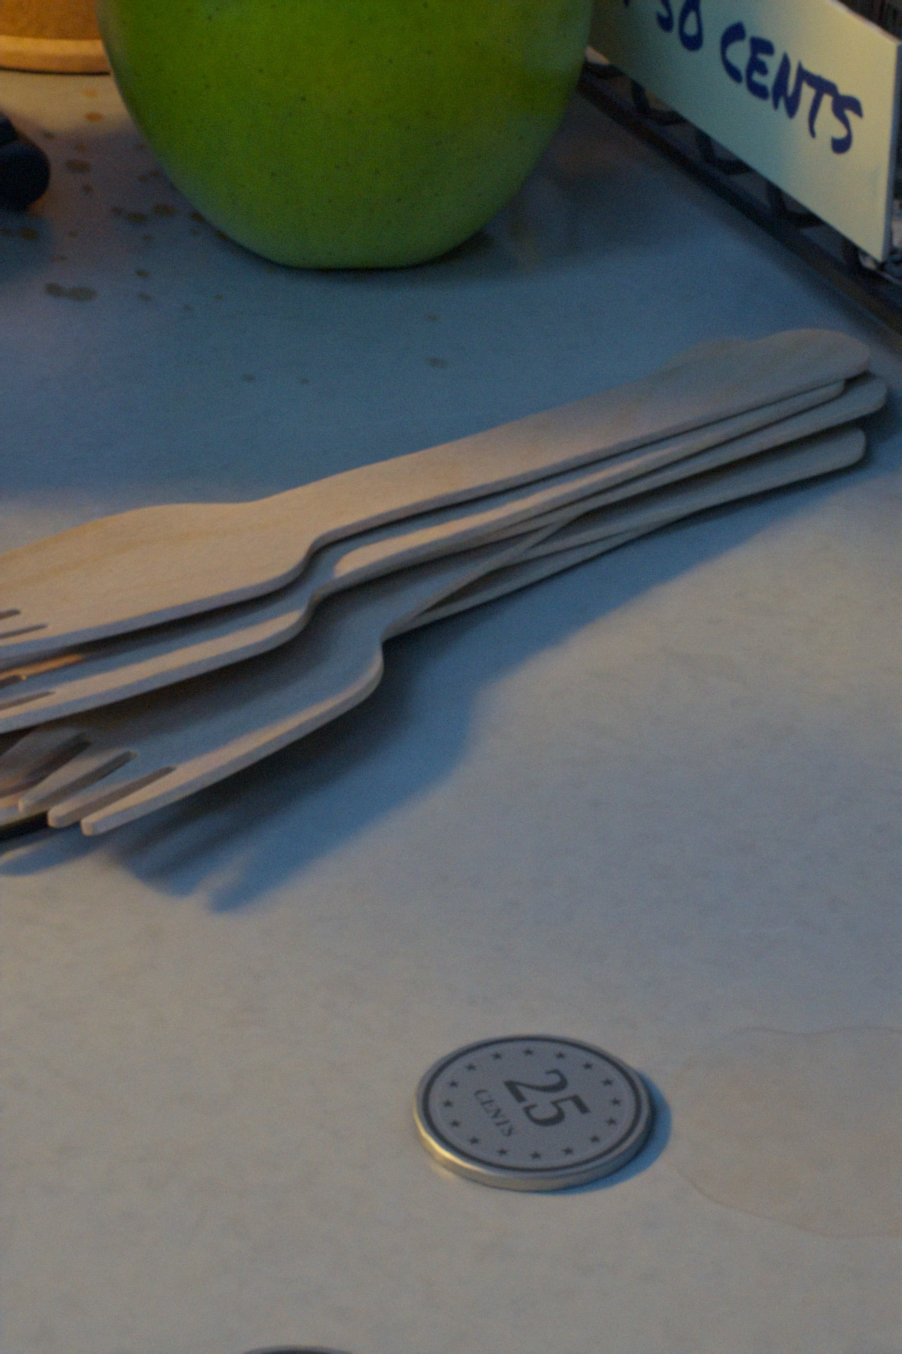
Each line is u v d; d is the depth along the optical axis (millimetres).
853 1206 337
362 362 502
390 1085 353
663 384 470
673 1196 338
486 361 503
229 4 492
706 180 535
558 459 446
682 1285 327
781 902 382
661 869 388
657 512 454
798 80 495
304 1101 351
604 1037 361
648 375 485
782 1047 359
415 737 412
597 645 431
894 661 428
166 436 481
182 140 510
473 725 415
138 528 422
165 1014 364
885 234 482
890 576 447
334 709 401
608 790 402
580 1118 346
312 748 410
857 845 392
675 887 385
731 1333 321
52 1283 326
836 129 488
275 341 509
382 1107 350
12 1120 348
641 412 461
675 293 524
